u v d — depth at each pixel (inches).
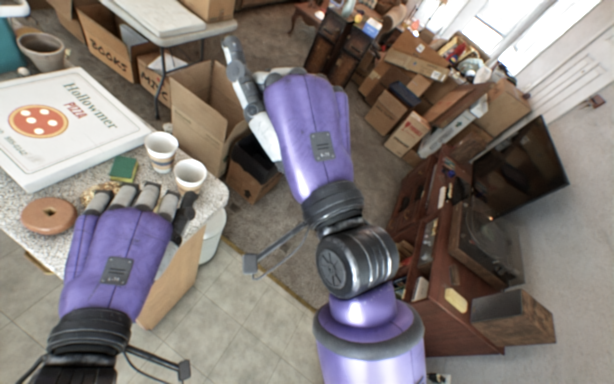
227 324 58.12
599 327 39.66
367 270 11.21
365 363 10.62
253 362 56.07
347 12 100.72
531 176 60.44
